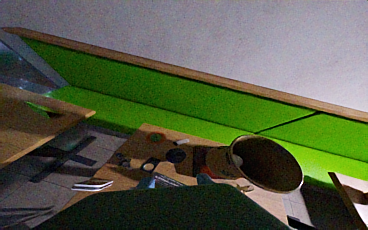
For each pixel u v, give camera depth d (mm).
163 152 402
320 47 365
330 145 783
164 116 864
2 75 1467
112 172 332
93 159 921
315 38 348
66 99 826
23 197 700
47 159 868
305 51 384
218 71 538
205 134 801
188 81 580
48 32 585
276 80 504
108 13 433
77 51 588
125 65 592
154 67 524
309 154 825
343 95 488
